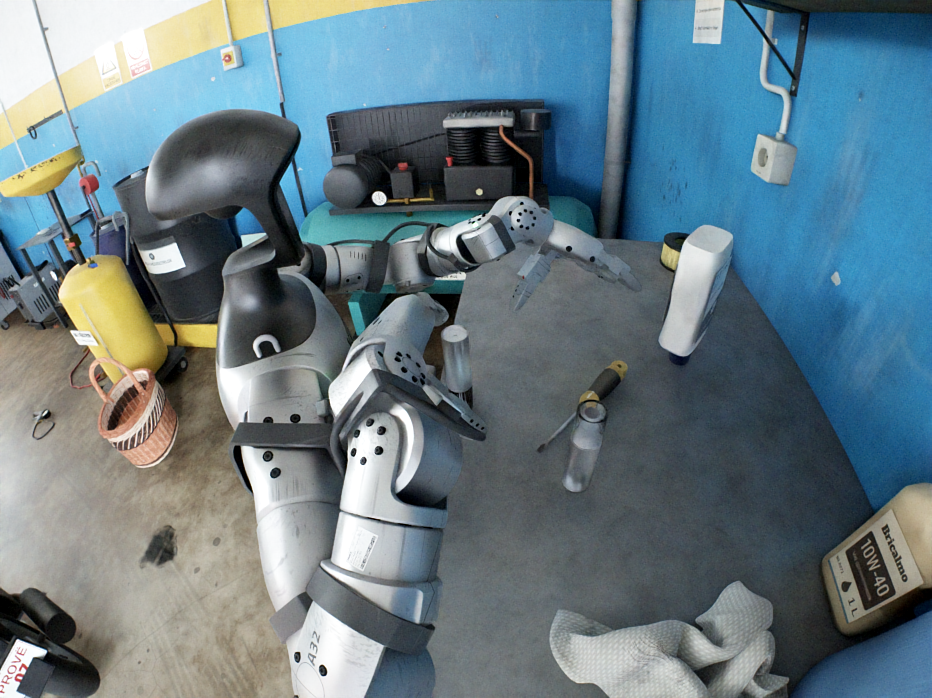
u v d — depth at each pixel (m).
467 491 0.495
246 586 1.142
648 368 0.647
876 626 0.251
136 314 1.639
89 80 1.678
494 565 0.419
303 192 2.198
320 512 0.240
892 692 0.143
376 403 0.228
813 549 0.375
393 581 0.176
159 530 1.270
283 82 1.782
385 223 1.804
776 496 0.442
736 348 0.672
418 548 0.190
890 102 0.341
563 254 0.532
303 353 0.336
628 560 0.410
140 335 1.669
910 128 0.318
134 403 1.635
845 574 0.302
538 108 1.746
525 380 0.641
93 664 0.814
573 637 0.341
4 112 1.719
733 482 0.470
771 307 0.726
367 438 0.208
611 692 0.299
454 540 0.445
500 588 0.398
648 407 0.583
